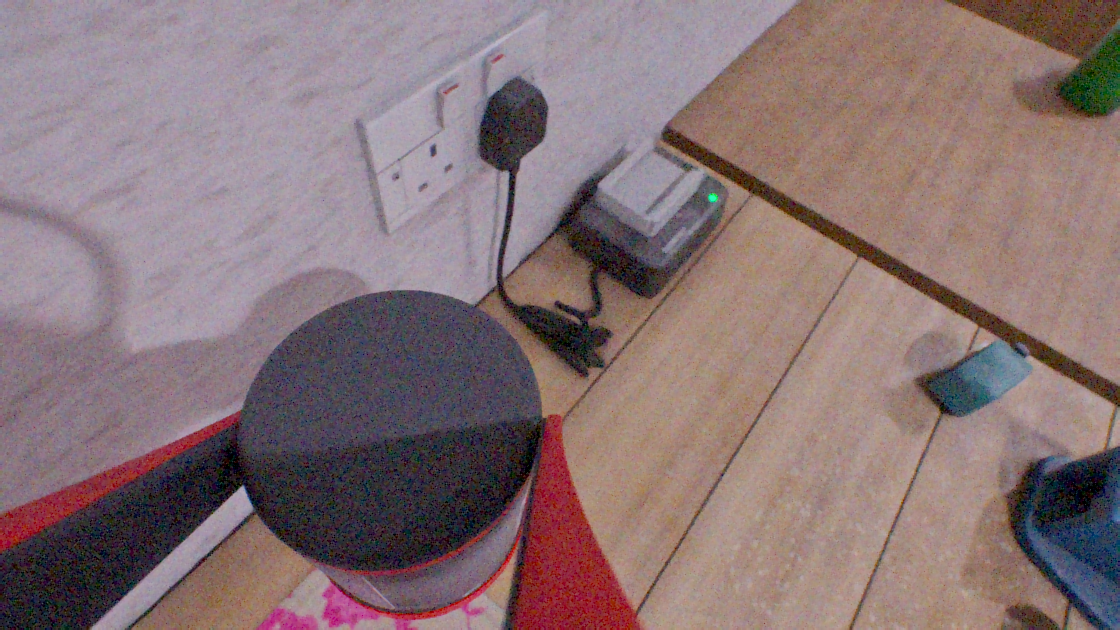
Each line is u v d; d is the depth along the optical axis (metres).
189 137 0.233
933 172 0.721
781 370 0.551
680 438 0.505
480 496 0.137
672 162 0.615
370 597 0.171
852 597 0.451
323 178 0.305
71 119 0.197
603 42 0.468
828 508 0.486
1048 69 0.865
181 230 0.255
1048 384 0.574
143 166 0.225
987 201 0.703
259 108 0.251
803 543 0.469
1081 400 0.568
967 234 0.671
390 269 0.407
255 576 0.417
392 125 0.310
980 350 0.518
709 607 0.437
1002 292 0.630
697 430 0.510
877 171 0.712
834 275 0.619
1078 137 0.786
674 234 0.562
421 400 0.148
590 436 0.497
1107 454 0.469
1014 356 0.508
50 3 0.175
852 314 0.594
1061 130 0.791
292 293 0.338
